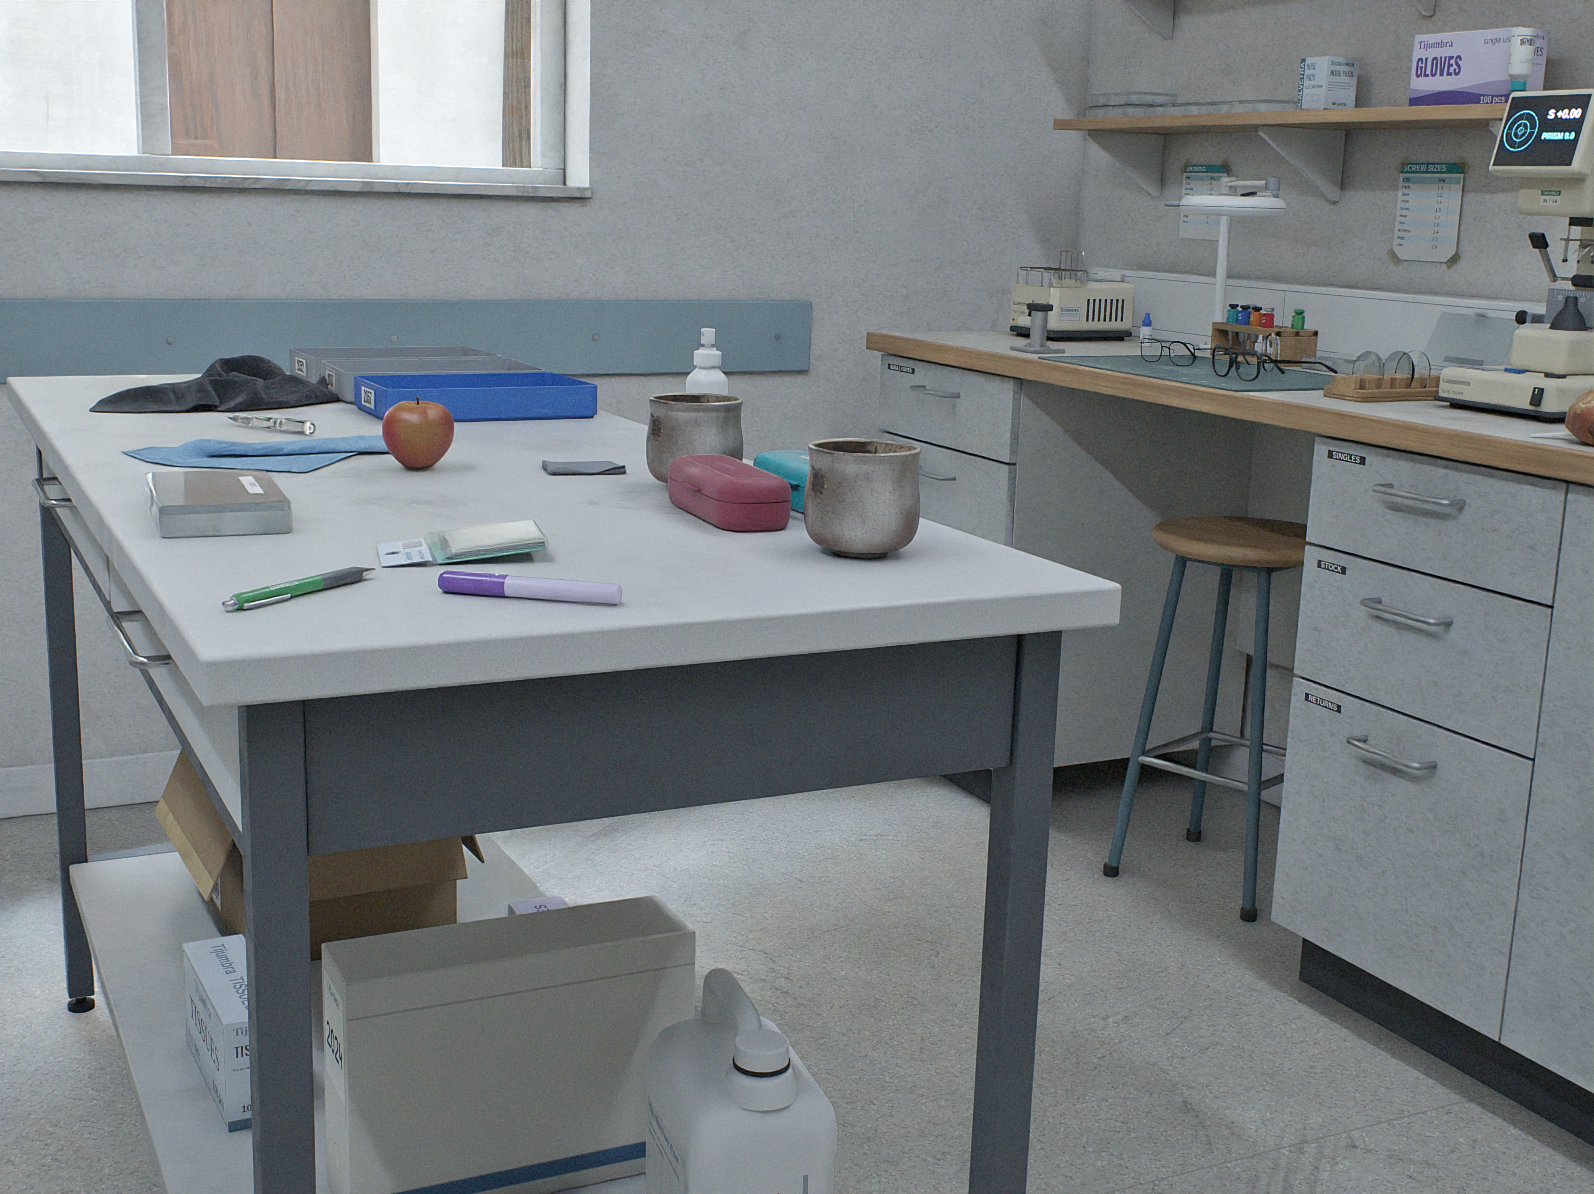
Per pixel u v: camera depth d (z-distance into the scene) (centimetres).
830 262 392.6
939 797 368.4
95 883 251.0
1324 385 290.3
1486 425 245.5
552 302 365.5
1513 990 239.6
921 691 134.8
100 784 345.8
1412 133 327.0
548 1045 174.0
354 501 160.8
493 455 190.4
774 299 388.6
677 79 369.2
